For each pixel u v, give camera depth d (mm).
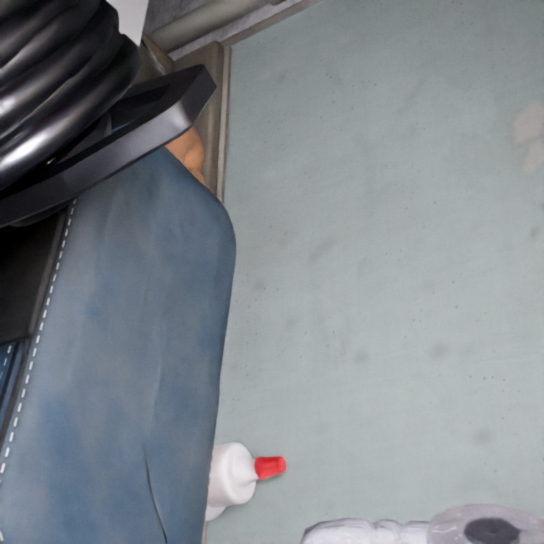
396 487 435
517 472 404
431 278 477
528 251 451
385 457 445
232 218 590
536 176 468
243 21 667
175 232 421
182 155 518
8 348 337
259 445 494
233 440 506
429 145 519
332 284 515
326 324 504
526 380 421
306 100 599
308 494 462
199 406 396
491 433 419
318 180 559
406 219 505
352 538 97
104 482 334
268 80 633
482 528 95
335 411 475
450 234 482
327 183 553
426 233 492
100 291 359
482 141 498
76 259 353
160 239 409
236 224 585
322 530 99
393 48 573
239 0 647
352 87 579
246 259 565
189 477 376
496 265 457
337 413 473
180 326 403
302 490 465
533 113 487
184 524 365
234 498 417
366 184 534
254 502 479
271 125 609
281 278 540
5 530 292
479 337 445
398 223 507
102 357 351
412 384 455
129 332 371
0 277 358
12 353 331
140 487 352
